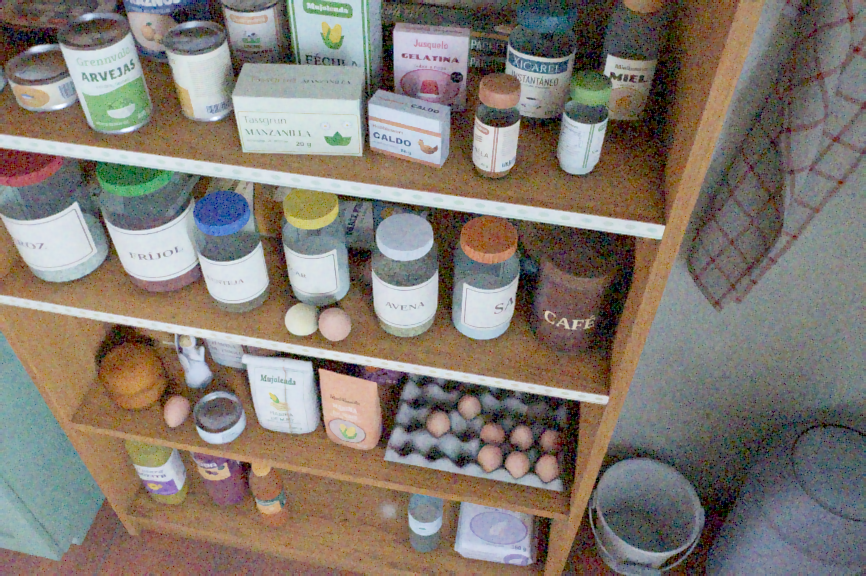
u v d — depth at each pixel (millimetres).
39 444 1421
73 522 1580
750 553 1419
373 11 838
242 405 1327
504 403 1350
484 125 758
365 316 1072
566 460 1310
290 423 1310
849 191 1099
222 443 1317
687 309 1338
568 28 795
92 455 1436
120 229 1002
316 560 1629
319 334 1049
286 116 796
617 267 935
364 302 1090
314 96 780
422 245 940
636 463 1630
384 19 928
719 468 1678
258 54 924
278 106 785
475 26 921
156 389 1360
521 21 797
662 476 1633
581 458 1195
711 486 1737
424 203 805
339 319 1004
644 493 1688
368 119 877
